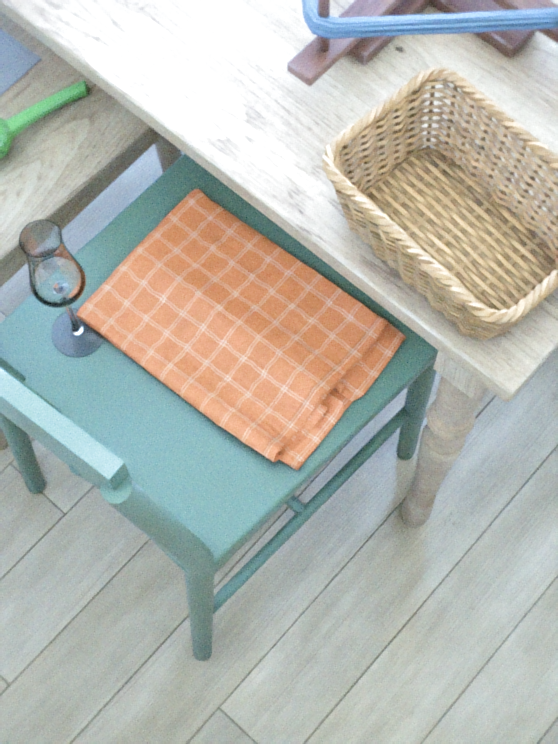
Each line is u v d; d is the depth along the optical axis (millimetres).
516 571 1734
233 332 1370
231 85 1184
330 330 1381
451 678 1674
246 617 1711
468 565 1738
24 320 1399
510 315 971
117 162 1500
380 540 1754
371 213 1012
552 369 1860
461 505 1774
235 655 1690
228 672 1681
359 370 1364
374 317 1374
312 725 1650
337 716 1655
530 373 1059
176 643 1698
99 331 1387
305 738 1644
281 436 1326
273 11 1221
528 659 1683
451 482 1789
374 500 1779
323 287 1398
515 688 1667
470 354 1065
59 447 915
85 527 1767
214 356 1369
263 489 1314
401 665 1682
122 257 1432
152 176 2009
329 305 1392
